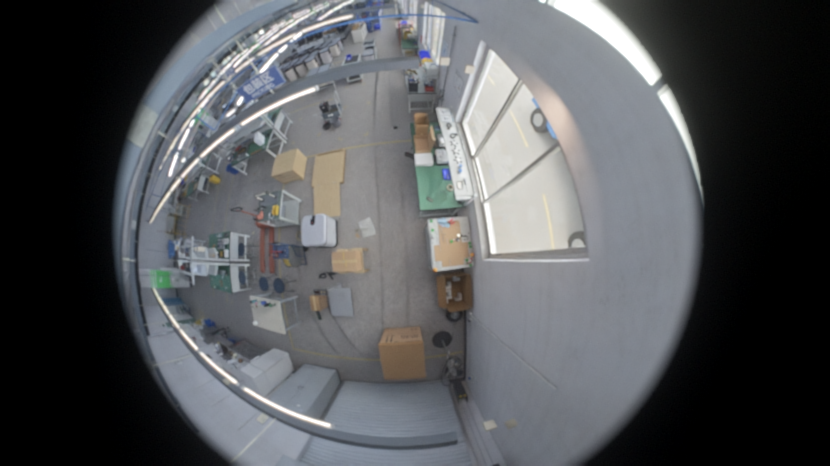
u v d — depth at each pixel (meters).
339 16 1.358
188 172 2.504
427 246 3.123
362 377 2.775
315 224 2.751
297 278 3.167
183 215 3.265
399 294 3.129
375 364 2.851
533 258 1.244
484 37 0.898
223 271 2.343
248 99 0.881
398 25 3.909
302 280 3.162
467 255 2.504
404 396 2.306
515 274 1.403
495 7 0.452
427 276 3.185
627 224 0.309
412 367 2.215
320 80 1.040
